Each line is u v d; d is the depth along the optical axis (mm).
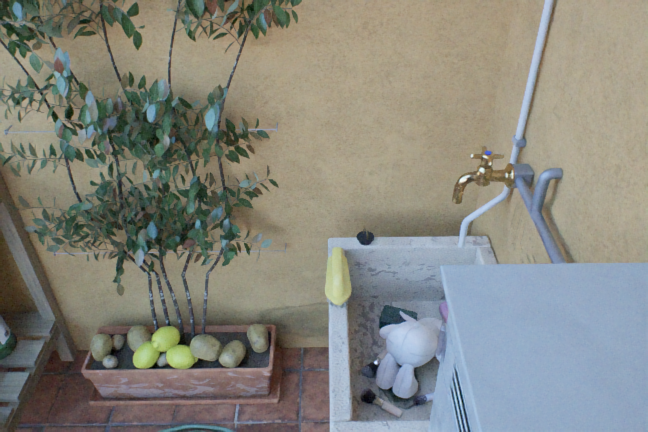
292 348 2088
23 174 1616
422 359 1346
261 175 1627
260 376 1835
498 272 709
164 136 1285
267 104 1491
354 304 1647
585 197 980
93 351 1804
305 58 1416
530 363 600
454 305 666
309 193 1667
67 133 1356
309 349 2084
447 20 1362
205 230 1542
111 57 1360
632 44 824
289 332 2039
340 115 1513
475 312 657
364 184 1650
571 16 1027
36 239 1762
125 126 1409
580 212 1000
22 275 1787
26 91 1334
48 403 1912
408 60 1422
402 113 1512
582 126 988
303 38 1385
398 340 1363
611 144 888
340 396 1163
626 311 657
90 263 1826
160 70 1431
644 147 796
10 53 1340
